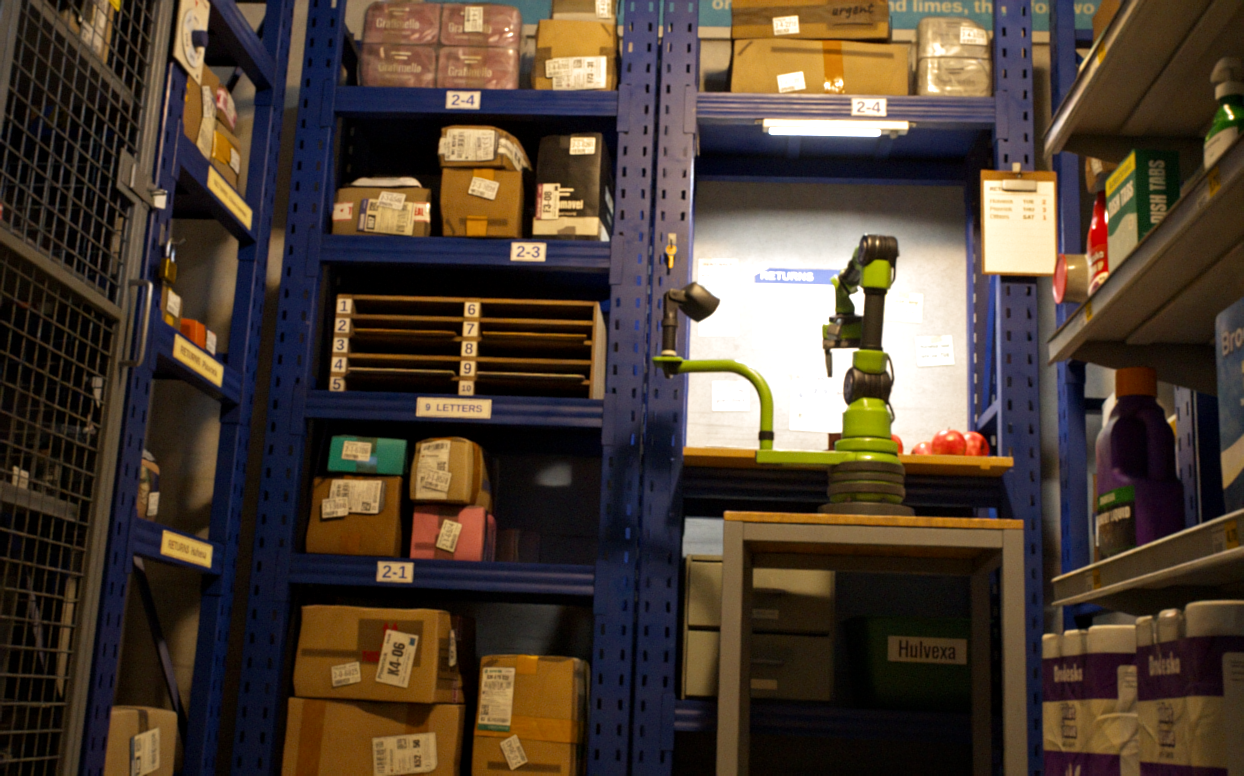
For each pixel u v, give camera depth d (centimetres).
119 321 236.2
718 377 351.0
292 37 378.7
